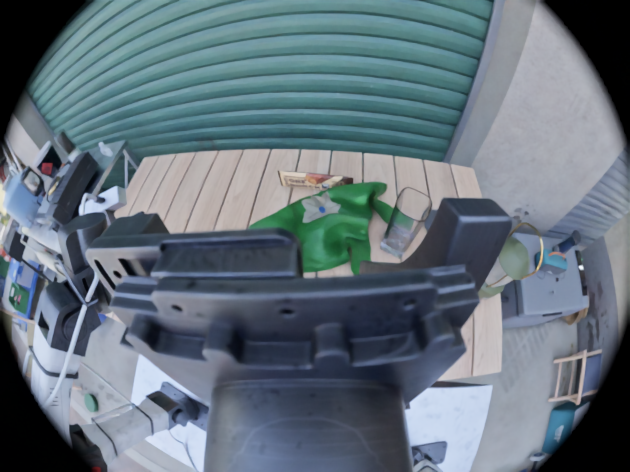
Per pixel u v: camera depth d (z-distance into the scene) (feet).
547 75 1.062
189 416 1.316
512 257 1.158
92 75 1.984
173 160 2.491
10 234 2.294
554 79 1.048
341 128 2.986
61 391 0.383
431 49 1.775
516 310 2.428
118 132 3.219
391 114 2.657
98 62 1.840
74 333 0.474
